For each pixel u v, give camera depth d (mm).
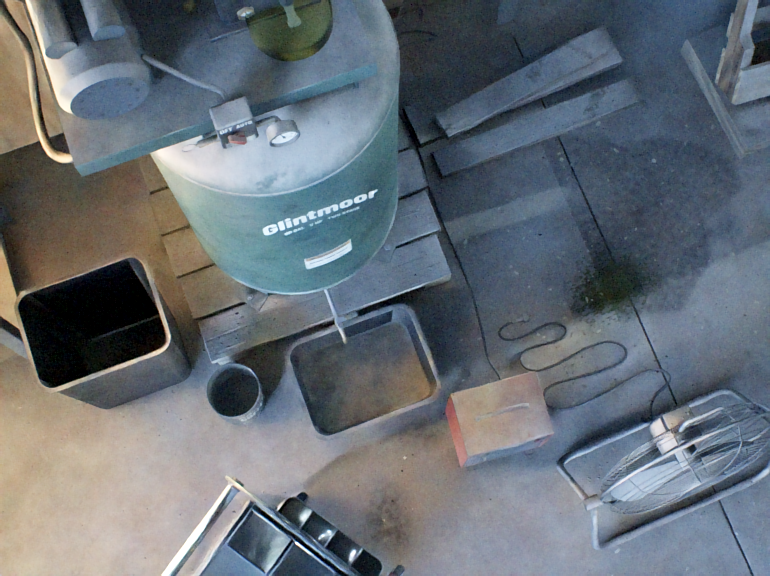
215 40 2218
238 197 2368
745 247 3541
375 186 2674
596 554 3287
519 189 3588
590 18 3751
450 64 3703
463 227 3553
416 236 3430
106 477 3337
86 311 3218
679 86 3687
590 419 3393
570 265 3522
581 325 3470
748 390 3420
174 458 3353
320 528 2423
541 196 3582
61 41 1975
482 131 3640
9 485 3329
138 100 2129
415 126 3602
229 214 2500
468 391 3075
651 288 3503
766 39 3492
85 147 2163
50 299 3040
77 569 3266
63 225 3545
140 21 2235
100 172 3594
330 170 2345
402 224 3440
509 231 3550
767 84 3485
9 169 3594
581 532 3304
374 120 2355
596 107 3624
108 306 3246
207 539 3291
